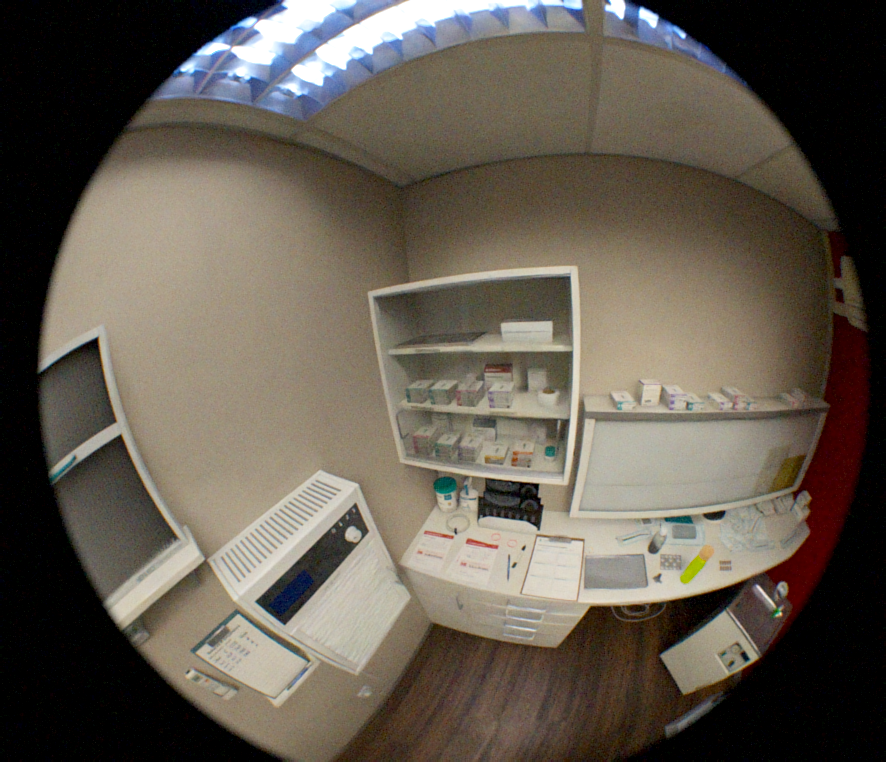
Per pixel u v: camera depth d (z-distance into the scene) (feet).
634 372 2.590
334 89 0.827
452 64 0.753
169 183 0.487
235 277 1.216
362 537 1.769
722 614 0.943
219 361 1.182
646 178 1.745
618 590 1.987
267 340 1.532
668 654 1.454
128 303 0.507
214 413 1.145
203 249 0.934
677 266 1.985
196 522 0.877
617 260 2.280
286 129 1.039
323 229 1.877
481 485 3.972
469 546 3.203
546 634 2.658
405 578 3.151
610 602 1.878
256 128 0.844
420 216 2.931
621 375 2.667
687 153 1.145
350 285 2.300
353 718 1.139
